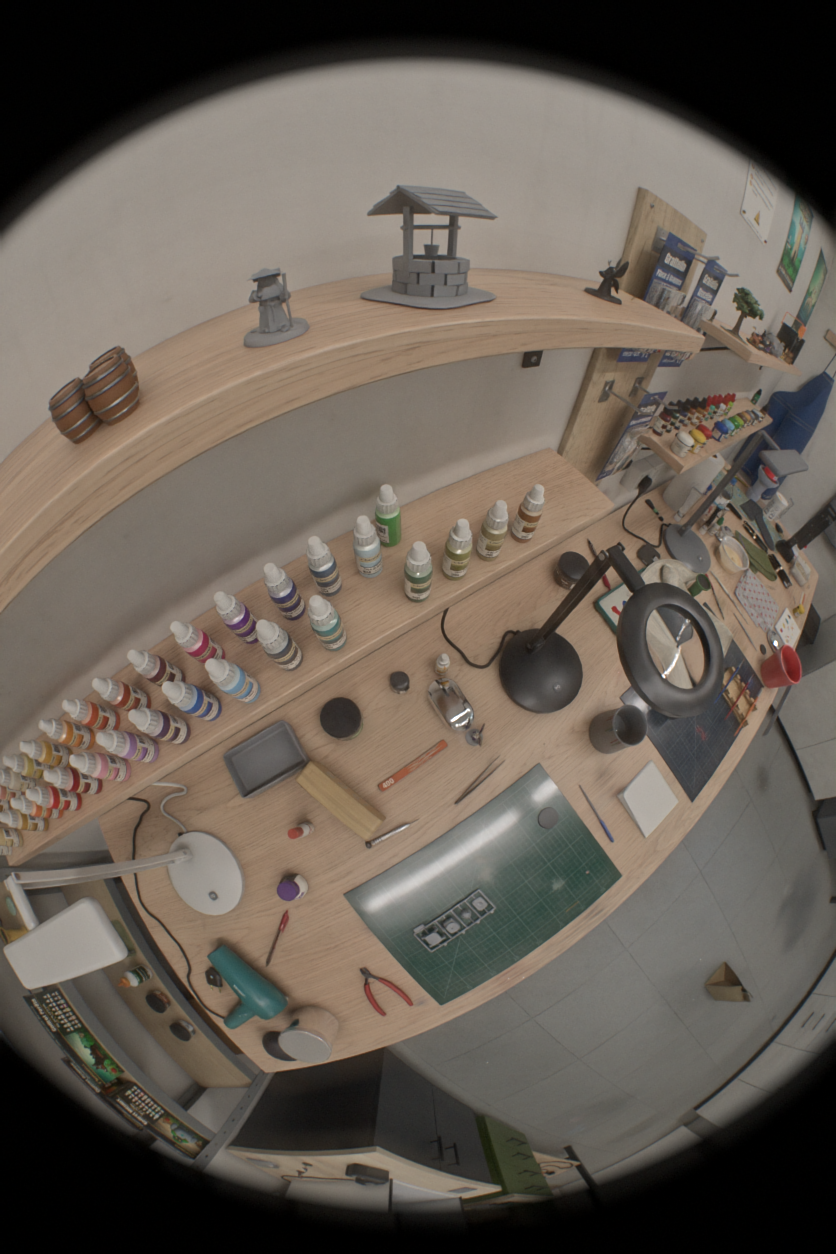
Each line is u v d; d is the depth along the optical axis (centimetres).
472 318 11.1
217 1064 37.9
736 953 83.3
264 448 24.1
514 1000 90.6
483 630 71.4
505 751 62.1
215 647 30.2
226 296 12.5
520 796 58.5
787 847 105.3
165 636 33.0
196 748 28.8
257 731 62.2
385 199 7.0
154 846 51.2
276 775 58.9
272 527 31.5
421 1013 40.8
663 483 97.6
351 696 65.5
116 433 8.1
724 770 59.0
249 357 9.6
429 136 5.5
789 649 61.7
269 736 61.6
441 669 63.7
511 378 31.0
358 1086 49.9
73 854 60.4
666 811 56.1
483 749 62.2
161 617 30.6
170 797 55.1
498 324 11.7
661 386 45.6
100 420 8.5
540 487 31.8
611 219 13.9
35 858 45.9
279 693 31.1
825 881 86.2
